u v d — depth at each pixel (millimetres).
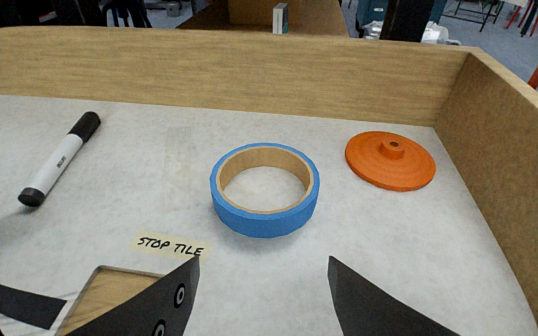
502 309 168
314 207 225
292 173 261
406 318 73
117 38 304
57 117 334
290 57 295
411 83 297
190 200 235
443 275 186
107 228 211
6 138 299
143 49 309
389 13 385
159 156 279
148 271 185
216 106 350
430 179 249
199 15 822
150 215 222
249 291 176
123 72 333
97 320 70
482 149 235
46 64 338
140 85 342
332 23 772
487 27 2768
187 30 300
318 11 887
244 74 315
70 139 272
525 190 185
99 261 190
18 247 196
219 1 991
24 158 273
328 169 268
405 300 173
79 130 285
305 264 192
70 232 207
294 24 729
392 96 310
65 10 414
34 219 216
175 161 273
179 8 3004
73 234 206
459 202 238
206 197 238
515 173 196
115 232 208
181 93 343
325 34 686
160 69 324
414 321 72
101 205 228
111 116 336
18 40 319
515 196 194
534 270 170
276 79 315
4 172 257
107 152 282
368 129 323
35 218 216
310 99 326
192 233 209
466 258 196
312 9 909
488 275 186
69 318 165
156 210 226
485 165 229
